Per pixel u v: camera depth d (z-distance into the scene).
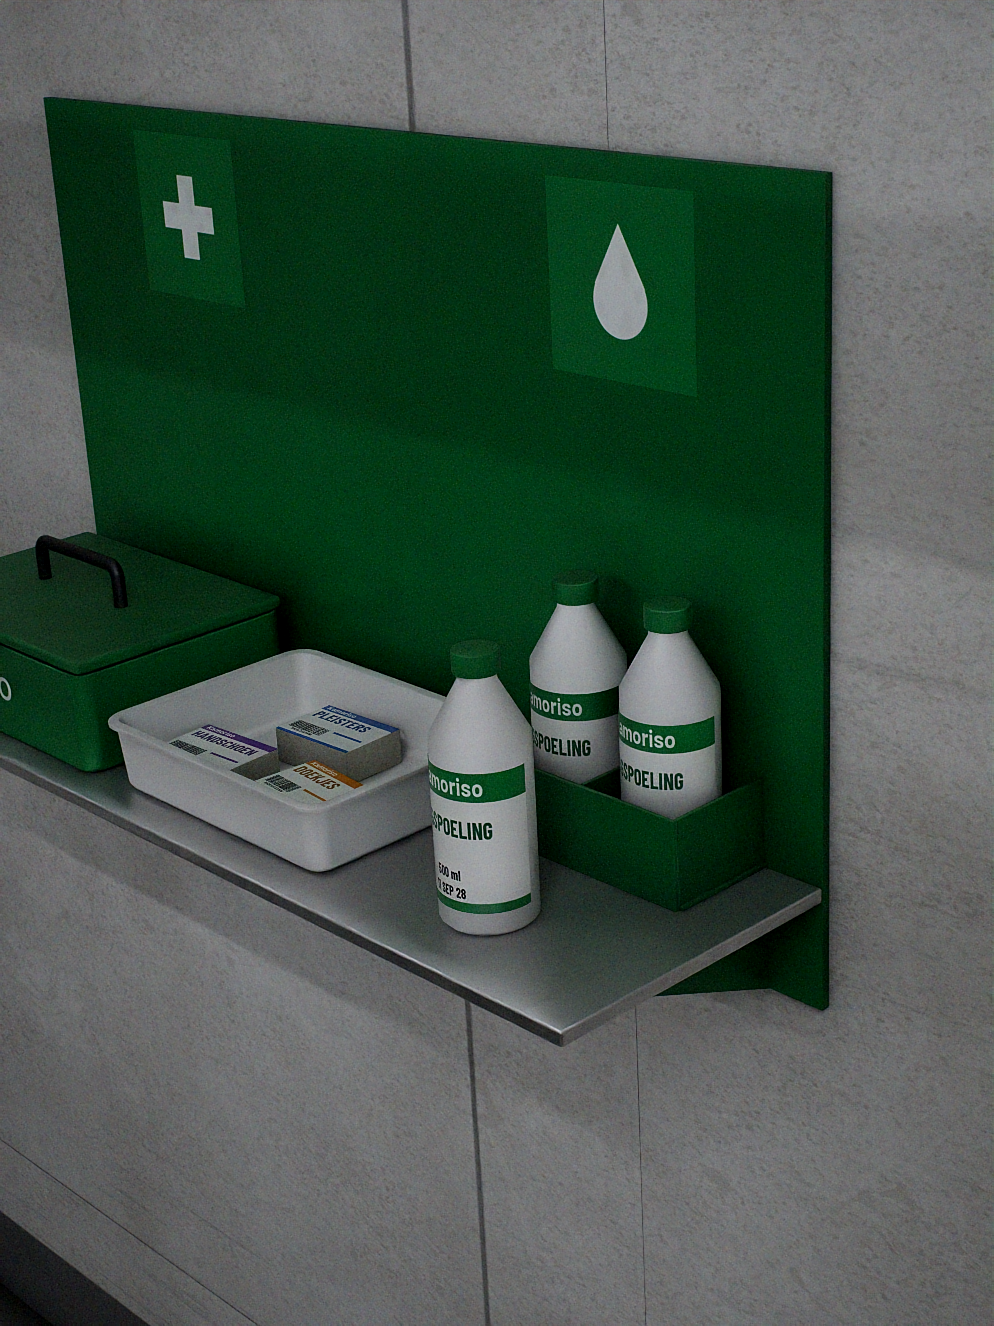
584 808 1.561
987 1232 1.534
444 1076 1.976
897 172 1.335
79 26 1.927
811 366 1.417
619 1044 1.777
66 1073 2.550
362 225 1.708
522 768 1.469
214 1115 2.315
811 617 1.480
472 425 1.680
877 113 1.333
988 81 1.270
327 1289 2.244
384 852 1.634
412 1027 1.991
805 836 1.543
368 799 1.609
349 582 1.854
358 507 1.815
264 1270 2.332
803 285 1.403
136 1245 2.540
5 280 2.142
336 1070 2.109
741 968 1.586
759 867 1.573
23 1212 2.753
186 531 2.018
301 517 1.878
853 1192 1.623
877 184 1.348
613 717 1.583
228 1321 2.424
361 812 1.608
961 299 1.327
